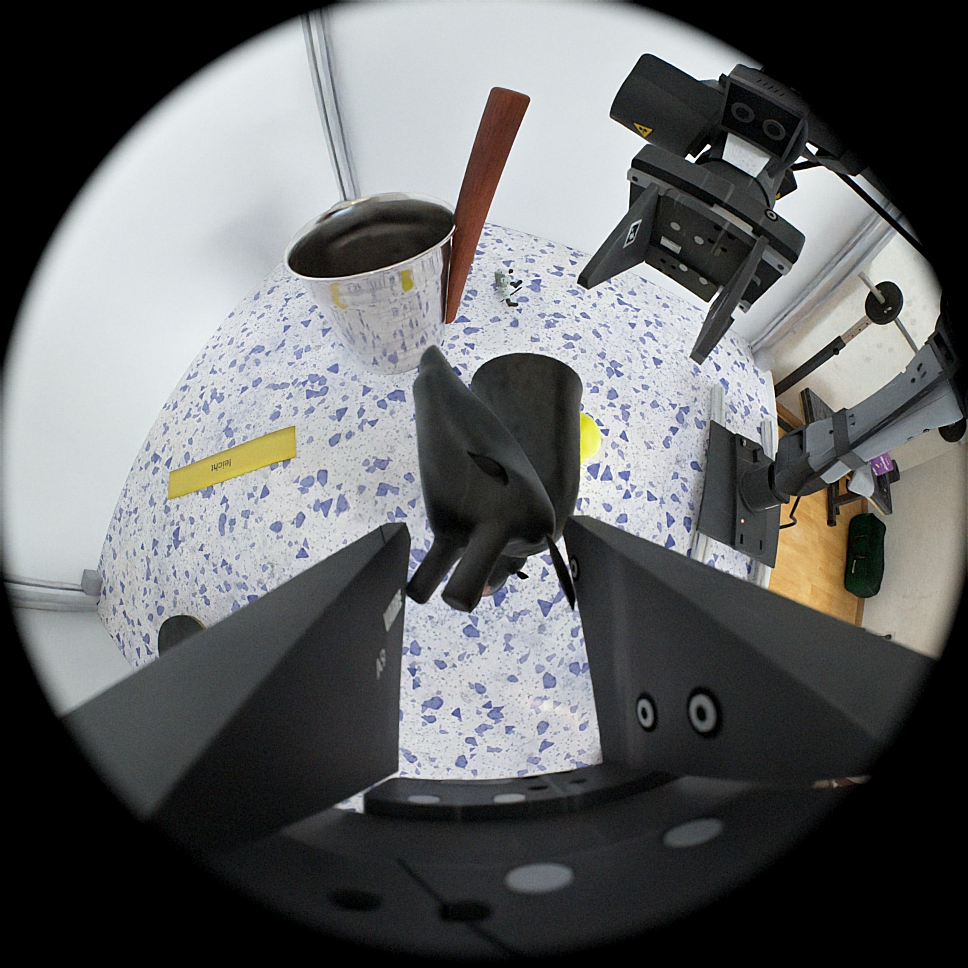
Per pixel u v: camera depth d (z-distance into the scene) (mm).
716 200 87
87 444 242
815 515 1181
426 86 275
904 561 712
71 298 128
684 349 481
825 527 1161
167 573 310
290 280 493
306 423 396
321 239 292
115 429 297
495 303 479
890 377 638
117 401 286
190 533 334
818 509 1194
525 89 256
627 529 374
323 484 372
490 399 139
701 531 351
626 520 378
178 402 399
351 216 296
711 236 101
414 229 332
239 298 468
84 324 171
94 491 272
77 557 235
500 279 455
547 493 112
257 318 459
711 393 451
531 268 517
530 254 533
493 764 275
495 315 470
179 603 300
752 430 439
